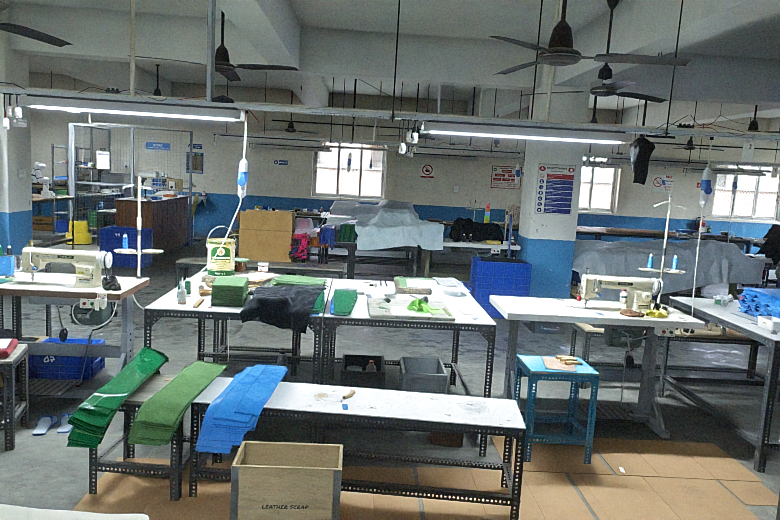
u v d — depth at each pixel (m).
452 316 3.599
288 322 3.502
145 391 3.070
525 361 3.717
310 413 2.946
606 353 6.020
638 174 4.067
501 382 4.987
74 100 3.850
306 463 2.739
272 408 2.955
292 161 13.218
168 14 6.882
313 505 2.533
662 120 11.381
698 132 4.015
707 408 4.218
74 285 3.909
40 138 12.984
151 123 13.020
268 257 7.459
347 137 13.193
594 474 3.510
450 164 13.341
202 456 3.164
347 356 4.720
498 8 5.836
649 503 3.231
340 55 7.123
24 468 3.237
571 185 7.404
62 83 12.859
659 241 7.888
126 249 4.231
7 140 6.889
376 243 7.509
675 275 7.312
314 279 4.237
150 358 3.298
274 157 13.195
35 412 3.928
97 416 2.732
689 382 5.282
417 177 13.353
